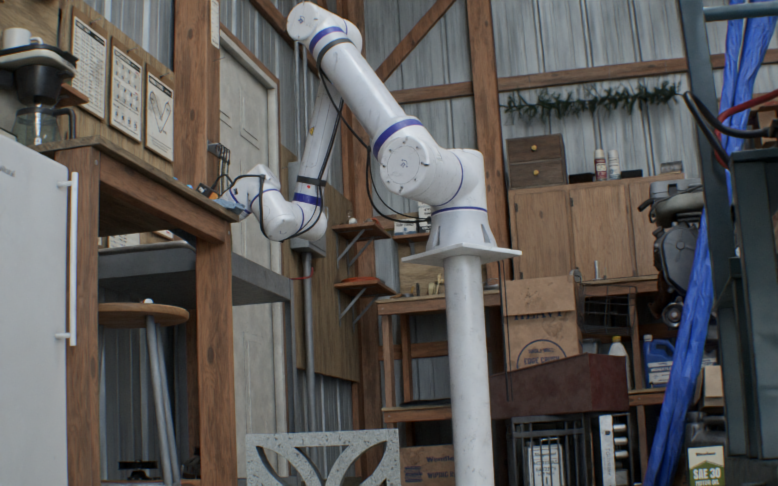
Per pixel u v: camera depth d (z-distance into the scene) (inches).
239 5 193.14
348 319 239.64
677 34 249.15
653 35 250.55
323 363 217.27
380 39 267.39
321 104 124.65
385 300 227.13
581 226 232.32
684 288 159.88
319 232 126.01
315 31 118.58
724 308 63.85
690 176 242.09
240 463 167.90
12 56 95.16
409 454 223.62
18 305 72.26
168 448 102.98
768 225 46.95
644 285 215.03
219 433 105.46
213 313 108.06
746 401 50.84
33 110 95.75
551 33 256.82
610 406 165.45
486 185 246.22
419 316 251.32
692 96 56.35
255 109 190.90
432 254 111.79
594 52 253.27
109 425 130.41
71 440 77.84
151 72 147.01
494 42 260.01
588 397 161.02
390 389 225.26
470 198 113.30
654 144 245.56
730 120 154.10
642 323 238.48
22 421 71.08
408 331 247.43
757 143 225.88
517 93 255.98
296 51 213.67
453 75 260.80
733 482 57.88
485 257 114.93
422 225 248.94
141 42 150.15
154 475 141.20
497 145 247.41
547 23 257.56
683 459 154.15
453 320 112.04
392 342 230.17
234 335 171.00
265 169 123.04
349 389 243.07
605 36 253.39
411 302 226.17
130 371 138.06
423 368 248.71
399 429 247.30
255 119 190.44
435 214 114.34
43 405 74.09
